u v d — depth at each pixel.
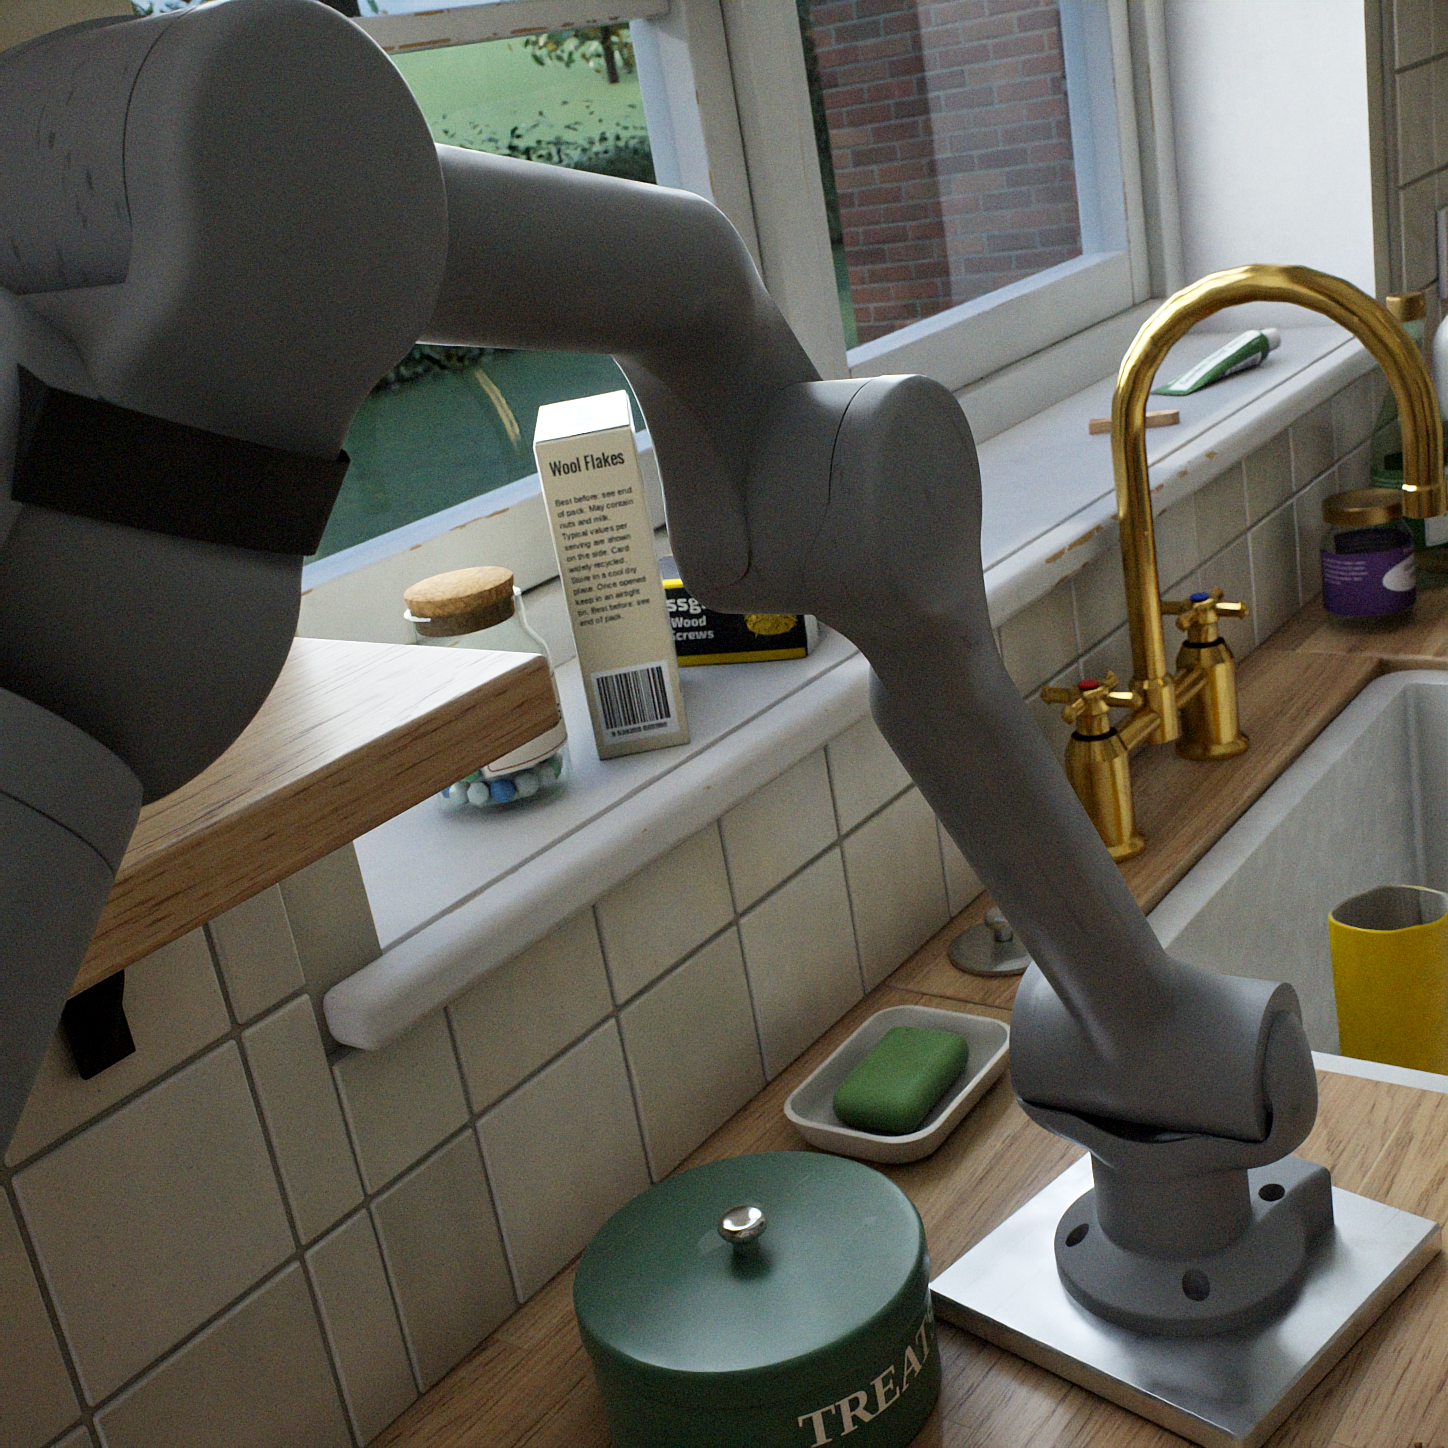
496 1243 0.850
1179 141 1.785
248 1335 0.739
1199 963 1.156
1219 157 1.768
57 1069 0.661
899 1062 0.967
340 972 0.774
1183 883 1.187
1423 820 1.482
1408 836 1.473
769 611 0.524
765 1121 0.986
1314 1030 1.327
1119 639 1.330
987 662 0.560
